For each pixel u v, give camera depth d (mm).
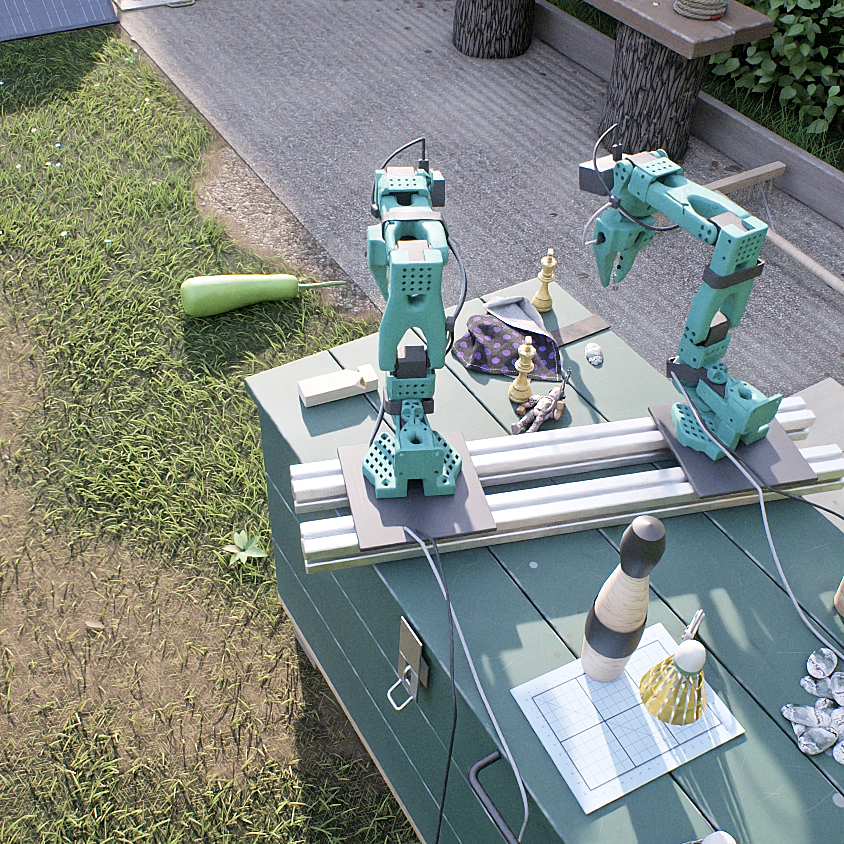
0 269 2269
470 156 2761
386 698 1171
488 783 947
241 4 3510
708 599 982
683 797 829
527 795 834
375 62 3197
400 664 1011
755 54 3006
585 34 3178
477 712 879
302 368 1216
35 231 2372
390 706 1168
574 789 826
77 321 2141
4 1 3187
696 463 1059
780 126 2881
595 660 875
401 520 981
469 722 934
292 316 2189
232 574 1658
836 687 900
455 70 3180
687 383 1106
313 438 1126
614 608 819
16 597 1604
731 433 1050
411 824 1283
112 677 1504
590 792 825
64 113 2820
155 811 1347
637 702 890
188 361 2059
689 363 1065
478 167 2716
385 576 985
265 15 3446
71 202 2496
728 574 1007
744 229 964
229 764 1409
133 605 1602
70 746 1418
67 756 1407
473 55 3260
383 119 2903
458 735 977
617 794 825
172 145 2737
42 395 1962
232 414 1929
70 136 2749
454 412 1169
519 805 892
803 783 843
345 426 1143
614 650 849
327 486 1019
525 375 1165
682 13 2475
